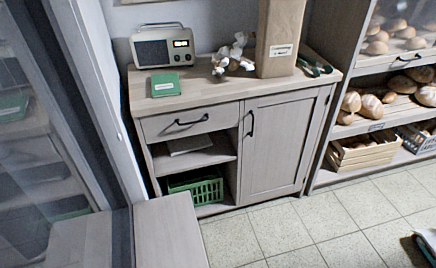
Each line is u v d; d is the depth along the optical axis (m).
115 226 0.983
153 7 1.137
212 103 1.057
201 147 1.361
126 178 1.108
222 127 1.173
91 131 0.850
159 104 1.000
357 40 1.085
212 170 1.790
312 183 1.689
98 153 0.913
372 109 1.497
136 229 1.123
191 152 1.352
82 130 0.826
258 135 1.281
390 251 1.505
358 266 1.446
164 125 1.077
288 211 1.697
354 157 1.792
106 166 0.959
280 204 1.735
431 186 1.830
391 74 1.769
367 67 1.189
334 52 1.232
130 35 1.098
